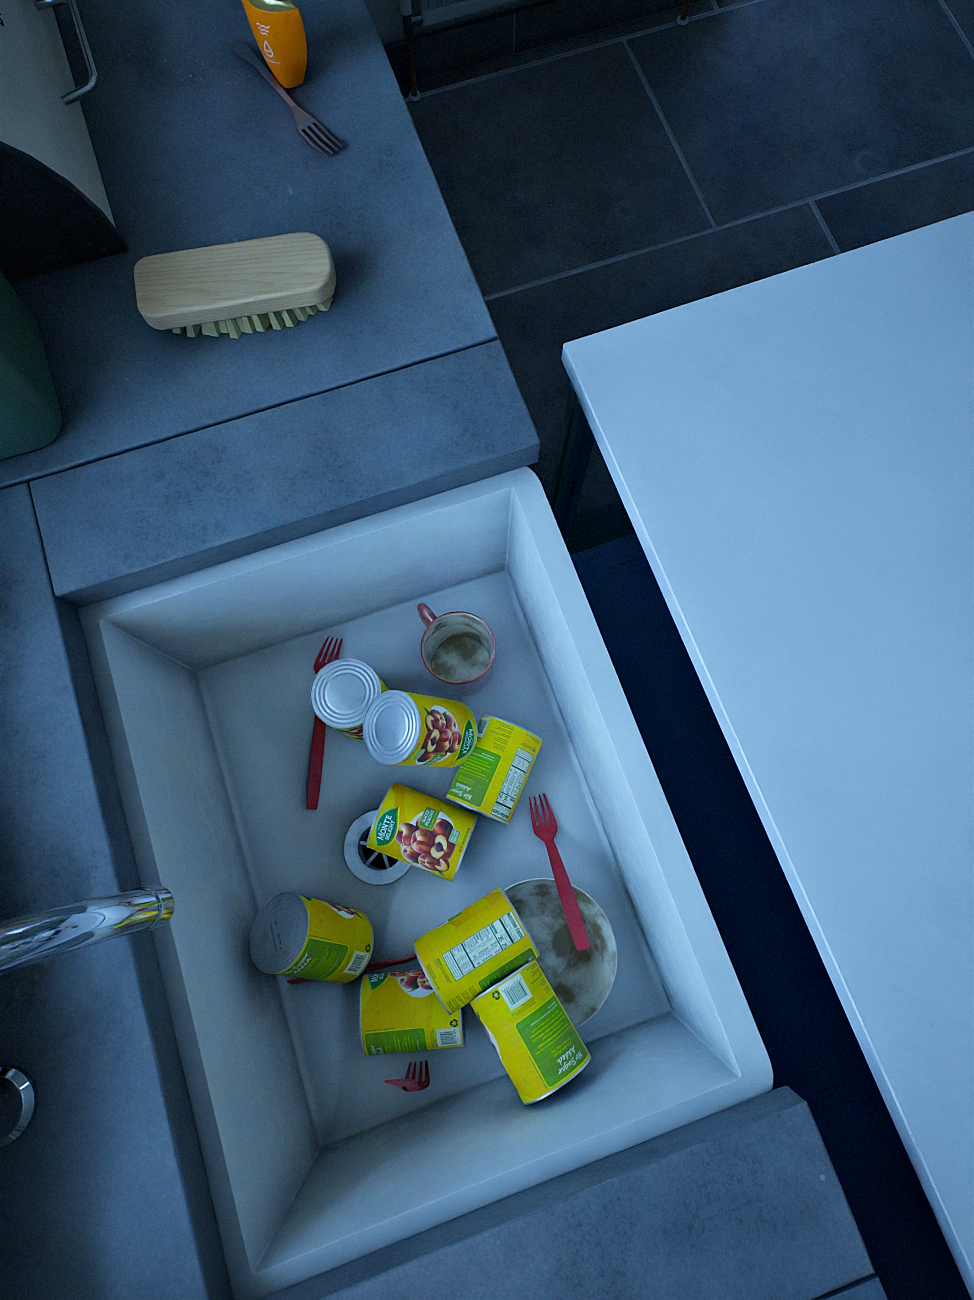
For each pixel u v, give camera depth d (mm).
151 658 779
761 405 742
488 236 1814
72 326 711
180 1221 541
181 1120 571
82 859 598
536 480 720
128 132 763
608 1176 554
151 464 678
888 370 751
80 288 720
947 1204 583
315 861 855
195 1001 623
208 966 668
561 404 1709
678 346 757
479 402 694
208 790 812
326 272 672
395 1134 745
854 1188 1148
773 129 1888
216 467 678
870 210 1832
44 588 651
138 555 658
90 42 789
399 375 700
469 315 715
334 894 846
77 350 705
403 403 693
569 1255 537
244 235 735
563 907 754
